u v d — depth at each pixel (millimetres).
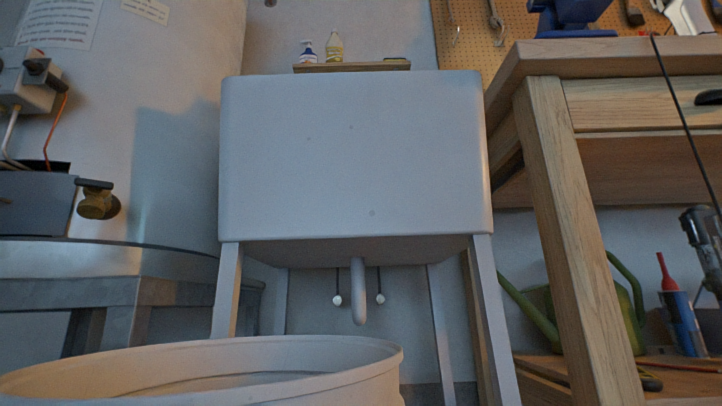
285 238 554
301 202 567
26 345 1036
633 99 639
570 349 532
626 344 492
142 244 608
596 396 477
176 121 715
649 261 1126
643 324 903
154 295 496
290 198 568
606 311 507
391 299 1084
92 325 1055
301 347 410
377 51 1396
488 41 1383
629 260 1127
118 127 630
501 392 495
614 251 1136
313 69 1248
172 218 667
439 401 988
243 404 146
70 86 616
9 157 530
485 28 1404
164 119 693
